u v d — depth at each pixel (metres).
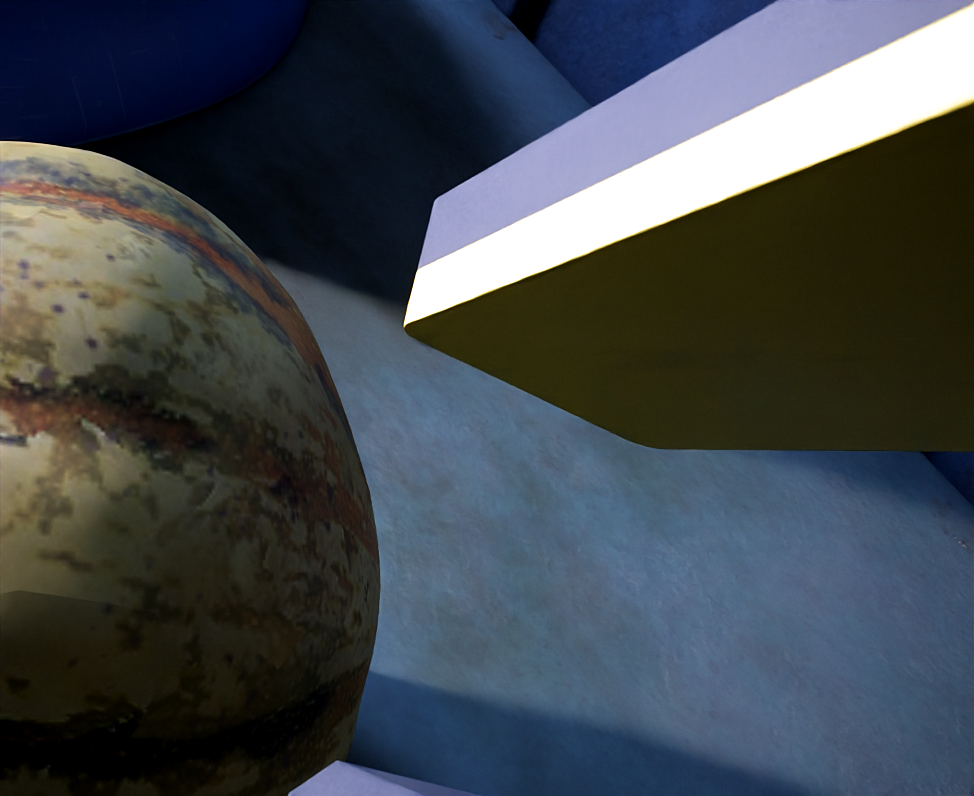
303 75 0.368
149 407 0.135
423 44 0.415
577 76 0.457
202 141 0.324
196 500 0.134
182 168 0.312
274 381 0.149
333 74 0.376
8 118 0.282
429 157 0.369
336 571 0.153
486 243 0.061
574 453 0.306
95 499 0.128
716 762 0.259
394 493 0.270
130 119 0.309
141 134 0.314
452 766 0.229
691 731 0.262
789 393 0.062
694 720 0.264
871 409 0.061
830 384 0.059
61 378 0.131
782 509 0.330
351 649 0.157
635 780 0.246
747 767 0.262
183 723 0.134
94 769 0.130
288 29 0.367
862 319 0.051
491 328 0.064
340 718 0.158
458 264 0.063
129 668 0.128
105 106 0.302
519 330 0.063
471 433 0.294
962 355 0.051
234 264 0.159
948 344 0.051
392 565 0.256
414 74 0.399
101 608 0.126
